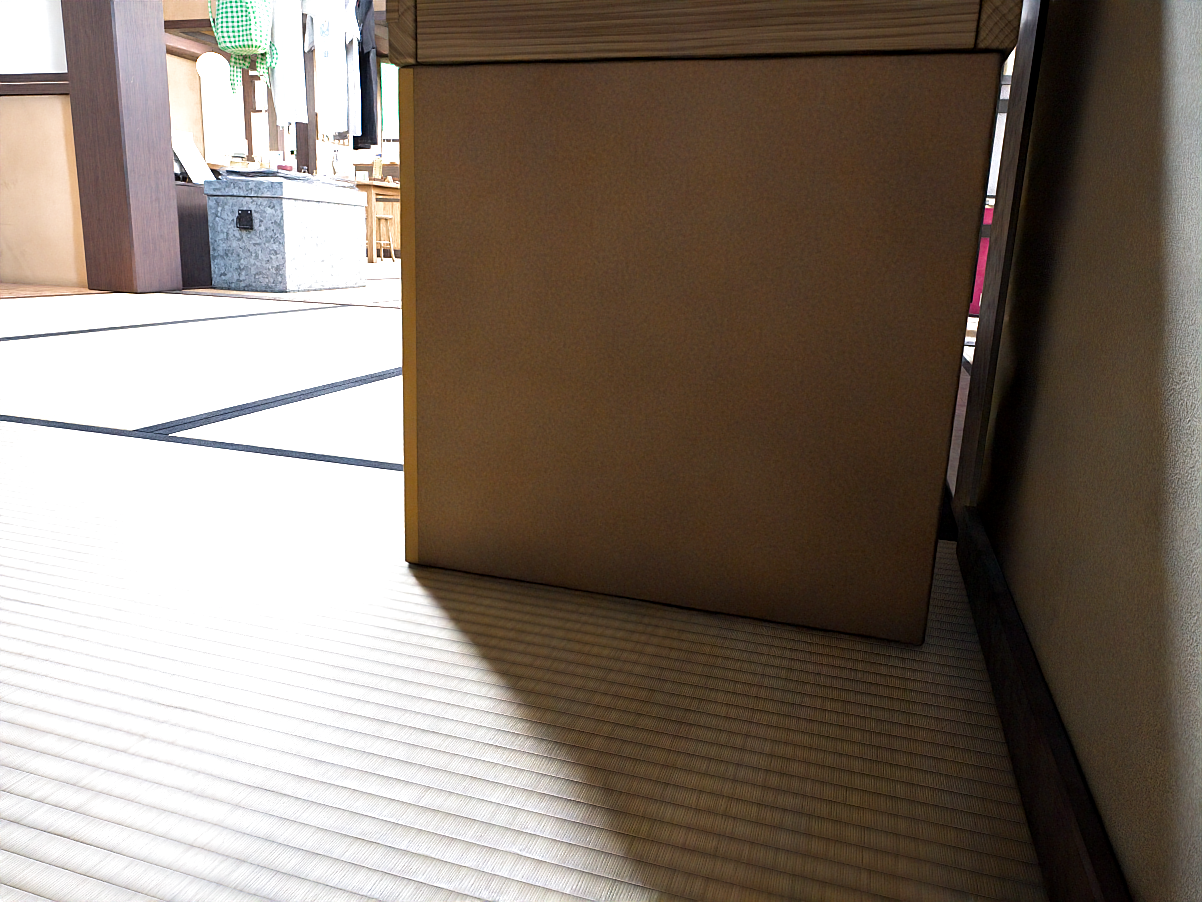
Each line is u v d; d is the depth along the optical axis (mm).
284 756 429
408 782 412
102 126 3159
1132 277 369
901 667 546
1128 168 393
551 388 615
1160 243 338
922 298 529
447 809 394
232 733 447
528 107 579
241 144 12627
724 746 452
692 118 548
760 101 534
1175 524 291
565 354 607
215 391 1383
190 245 3705
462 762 430
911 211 521
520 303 609
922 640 573
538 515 639
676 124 552
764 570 596
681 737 459
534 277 602
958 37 491
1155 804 282
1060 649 420
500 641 561
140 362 1647
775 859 370
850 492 567
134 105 3173
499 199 598
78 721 452
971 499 750
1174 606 284
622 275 583
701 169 553
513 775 421
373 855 363
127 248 3238
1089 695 366
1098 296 421
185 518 774
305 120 3949
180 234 3639
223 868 352
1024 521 538
